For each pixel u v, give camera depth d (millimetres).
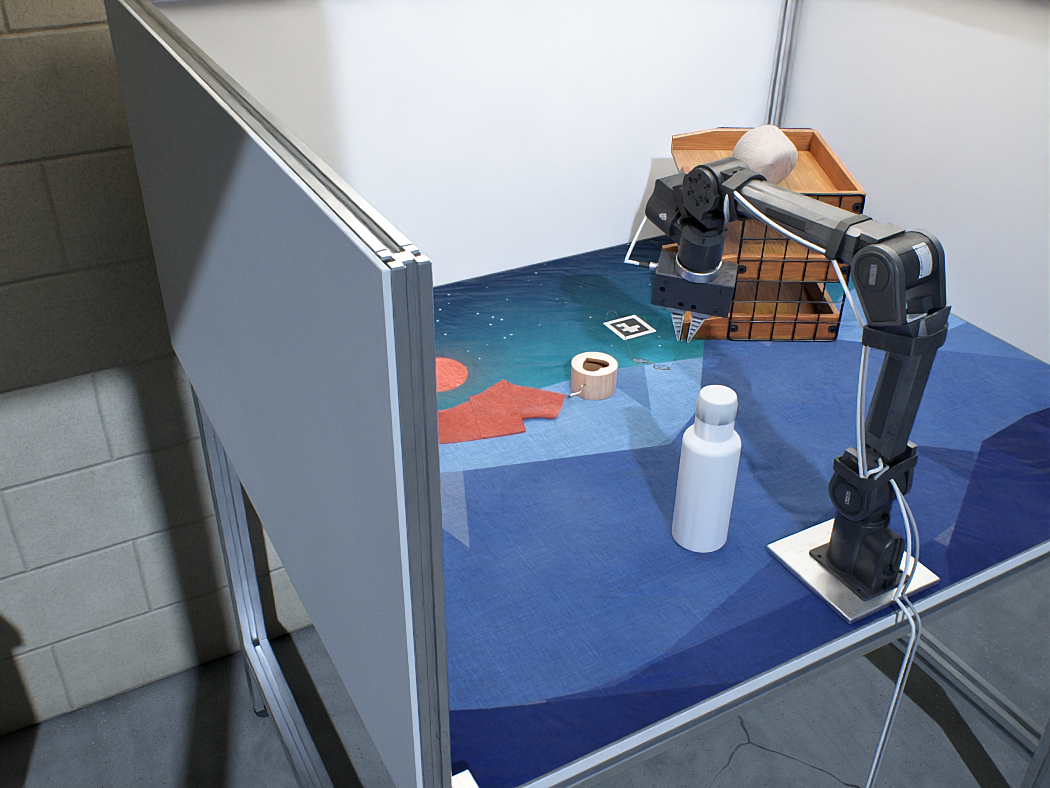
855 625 1221
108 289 1823
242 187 961
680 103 2051
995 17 1676
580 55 1886
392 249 703
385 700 967
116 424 1956
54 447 1917
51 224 1722
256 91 1629
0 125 1613
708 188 1260
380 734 1027
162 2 1500
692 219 1339
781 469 1485
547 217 2026
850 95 1991
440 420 1553
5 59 1573
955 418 1604
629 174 2074
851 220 1130
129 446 1992
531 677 1147
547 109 1907
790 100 2140
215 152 1031
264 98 1641
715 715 1169
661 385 1677
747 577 1290
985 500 1429
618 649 1184
